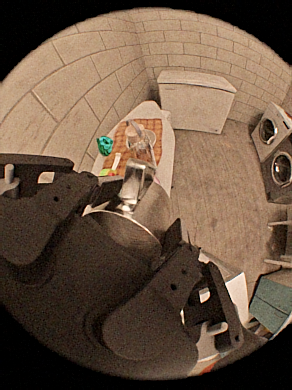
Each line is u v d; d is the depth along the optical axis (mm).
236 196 1197
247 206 1135
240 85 846
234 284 313
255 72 461
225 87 713
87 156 550
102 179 72
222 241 1080
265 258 873
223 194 1232
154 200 120
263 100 843
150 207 106
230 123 1544
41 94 163
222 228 1123
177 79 800
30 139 210
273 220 995
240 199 1177
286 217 938
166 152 474
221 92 799
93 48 199
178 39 429
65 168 54
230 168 1310
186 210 1247
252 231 1035
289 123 478
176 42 488
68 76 223
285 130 572
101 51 266
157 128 526
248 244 1000
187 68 903
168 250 71
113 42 267
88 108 448
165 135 505
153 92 1440
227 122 1558
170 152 472
